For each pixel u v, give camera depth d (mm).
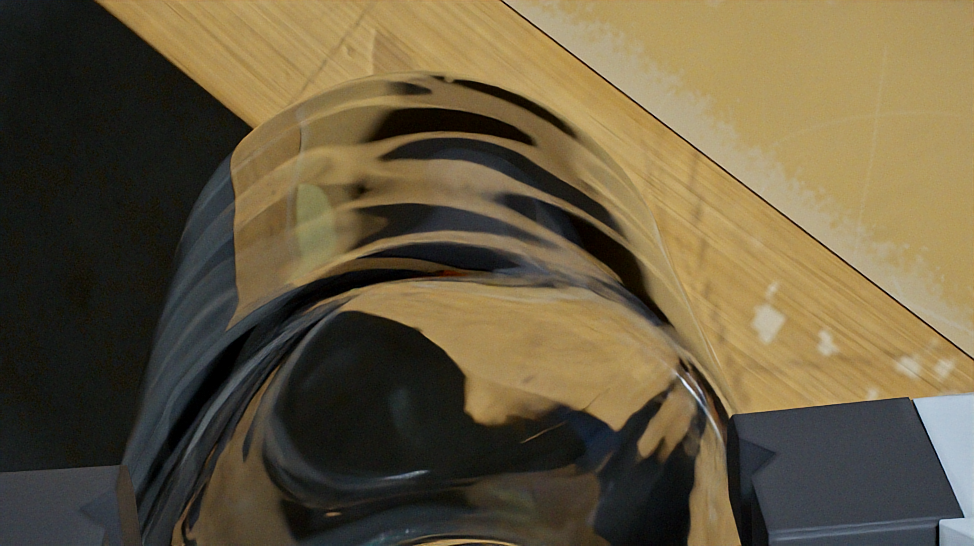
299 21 437
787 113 402
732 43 405
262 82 440
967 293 392
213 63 444
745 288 407
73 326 1501
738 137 405
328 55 435
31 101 1505
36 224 1508
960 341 392
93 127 1489
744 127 405
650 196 413
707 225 409
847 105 398
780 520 125
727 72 405
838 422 134
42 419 1513
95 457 1499
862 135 397
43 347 1510
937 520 123
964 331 392
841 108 398
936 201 393
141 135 1476
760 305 406
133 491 140
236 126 1450
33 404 1515
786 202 403
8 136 1513
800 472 129
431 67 427
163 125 1469
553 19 417
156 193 1473
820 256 402
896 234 396
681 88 409
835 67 398
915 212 394
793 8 401
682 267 411
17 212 1513
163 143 1470
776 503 126
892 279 396
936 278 393
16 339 1518
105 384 1494
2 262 1519
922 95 393
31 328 1513
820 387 403
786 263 404
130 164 1480
